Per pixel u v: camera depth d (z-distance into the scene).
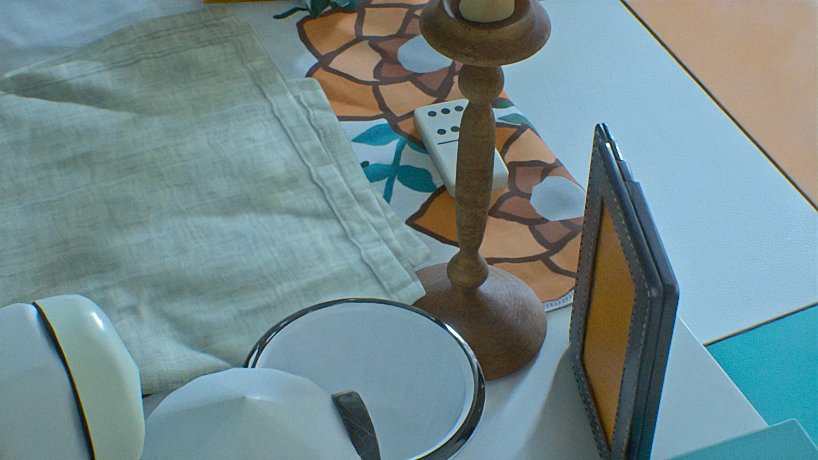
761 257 1.590
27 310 0.413
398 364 0.642
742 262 1.585
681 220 1.620
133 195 0.717
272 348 0.621
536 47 0.578
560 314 0.686
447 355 0.626
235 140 0.741
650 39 1.799
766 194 1.647
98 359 0.406
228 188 0.721
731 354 1.510
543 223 0.716
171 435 0.493
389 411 0.648
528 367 0.667
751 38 1.805
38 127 0.743
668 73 1.763
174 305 0.676
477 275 0.656
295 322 0.628
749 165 1.674
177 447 0.489
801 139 1.701
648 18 1.823
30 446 0.401
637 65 1.771
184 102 0.757
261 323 0.671
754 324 1.535
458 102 0.755
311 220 0.710
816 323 1.537
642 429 0.595
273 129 0.746
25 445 0.400
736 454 0.605
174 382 0.650
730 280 1.570
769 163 1.676
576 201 0.724
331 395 0.513
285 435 0.487
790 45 1.799
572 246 0.706
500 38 0.573
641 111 1.723
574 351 0.659
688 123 1.713
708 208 1.632
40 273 0.685
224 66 0.775
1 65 0.777
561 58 1.775
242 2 0.812
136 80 0.767
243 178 0.725
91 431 0.404
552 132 1.698
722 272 1.576
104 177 0.723
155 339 0.663
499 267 0.701
